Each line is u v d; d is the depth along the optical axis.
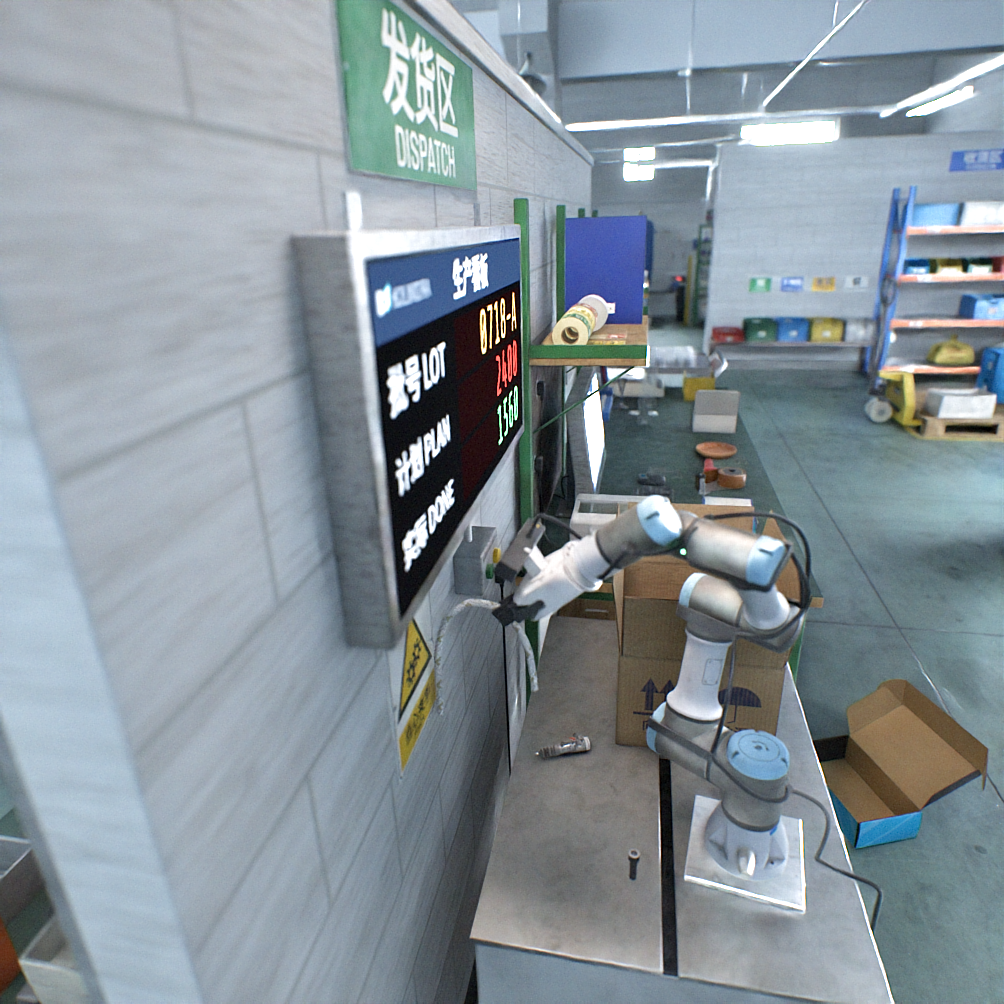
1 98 0.347
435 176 1.033
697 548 0.900
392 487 0.752
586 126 7.196
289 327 0.638
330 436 0.698
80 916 0.542
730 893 1.064
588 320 1.802
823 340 7.589
